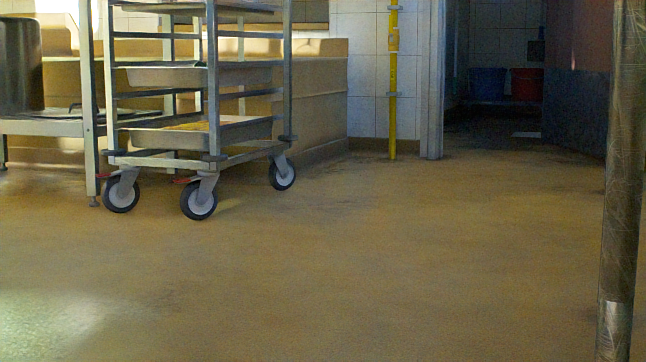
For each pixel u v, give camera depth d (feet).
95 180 8.190
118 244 6.634
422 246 6.577
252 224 7.410
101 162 10.496
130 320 4.759
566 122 12.927
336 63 11.603
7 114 9.131
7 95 9.108
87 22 7.904
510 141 14.217
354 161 11.625
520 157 12.077
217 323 4.714
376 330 4.598
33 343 4.370
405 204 8.376
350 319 4.788
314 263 6.052
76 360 4.133
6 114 9.125
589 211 8.003
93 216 7.756
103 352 4.248
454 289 5.388
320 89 11.048
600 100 11.720
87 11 7.884
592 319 4.769
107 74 7.643
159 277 5.670
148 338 4.461
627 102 3.052
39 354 4.211
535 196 8.834
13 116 8.920
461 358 4.173
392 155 11.851
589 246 6.564
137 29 13.378
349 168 10.934
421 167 11.031
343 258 6.198
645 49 3.009
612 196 3.144
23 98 9.257
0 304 5.042
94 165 8.161
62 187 9.407
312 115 10.793
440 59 11.782
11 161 11.070
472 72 19.061
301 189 9.279
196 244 6.641
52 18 13.975
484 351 4.269
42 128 8.337
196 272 5.801
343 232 7.085
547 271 5.821
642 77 3.027
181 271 5.826
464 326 4.661
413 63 11.721
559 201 8.539
